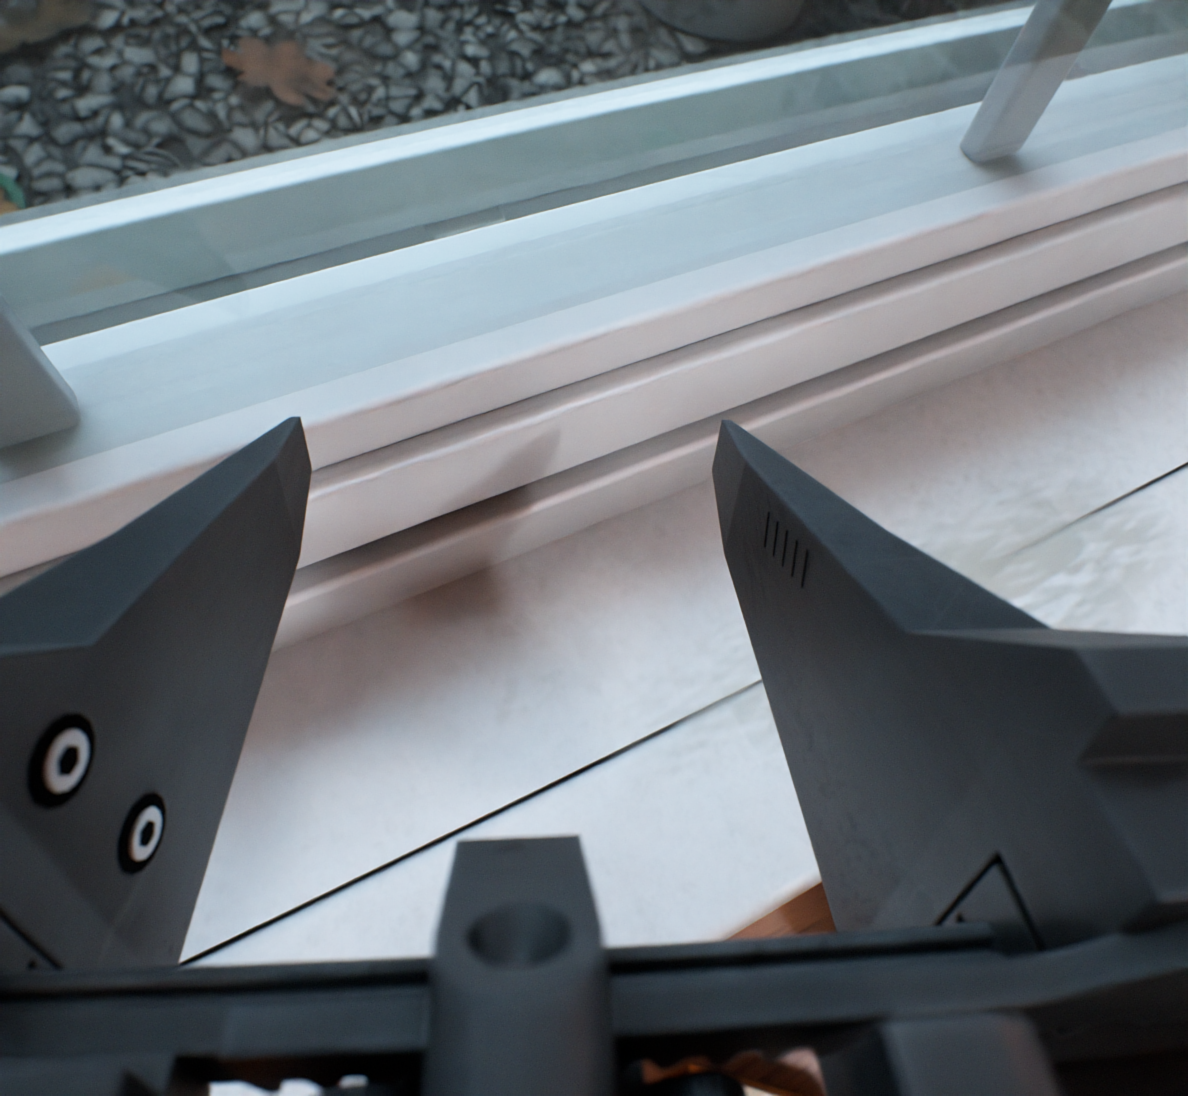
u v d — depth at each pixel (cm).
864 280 17.8
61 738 6.7
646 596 19.4
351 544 16.3
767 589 11.0
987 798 6.8
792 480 10.7
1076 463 22.7
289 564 11.5
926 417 23.0
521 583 19.2
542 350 14.6
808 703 10.1
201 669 9.2
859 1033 5.3
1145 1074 6.2
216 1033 5.8
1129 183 20.0
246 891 15.4
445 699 17.7
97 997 6.0
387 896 15.7
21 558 12.7
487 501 17.9
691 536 20.3
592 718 17.8
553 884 5.3
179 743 8.8
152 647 8.1
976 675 6.8
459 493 16.6
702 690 18.4
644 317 15.3
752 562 11.4
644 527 20.3
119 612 7.5
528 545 19.4
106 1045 5.7
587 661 18.4
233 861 15.7
